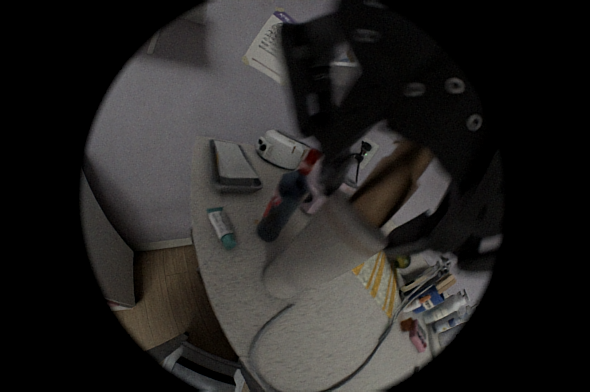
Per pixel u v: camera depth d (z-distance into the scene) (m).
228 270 0.126
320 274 0.078
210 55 0.197
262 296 0.121
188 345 0.204
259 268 0.150
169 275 0.498
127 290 0.192
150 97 0.169
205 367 0.155
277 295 0.121
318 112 0.061
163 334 0.214
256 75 0.333
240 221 0.195
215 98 0.321
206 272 0.109
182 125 0.311
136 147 0.225
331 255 0.068
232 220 0.187
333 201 0.073
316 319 0.119
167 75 0.161
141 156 0.258
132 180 0.268
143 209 0.368
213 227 0.159
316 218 0.084
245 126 0.475
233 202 0.218
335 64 0.287
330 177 0.071
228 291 0.107
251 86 0.358
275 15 0.159
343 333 0.109
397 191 0.052
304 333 0.099
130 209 0.309
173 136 0.313
